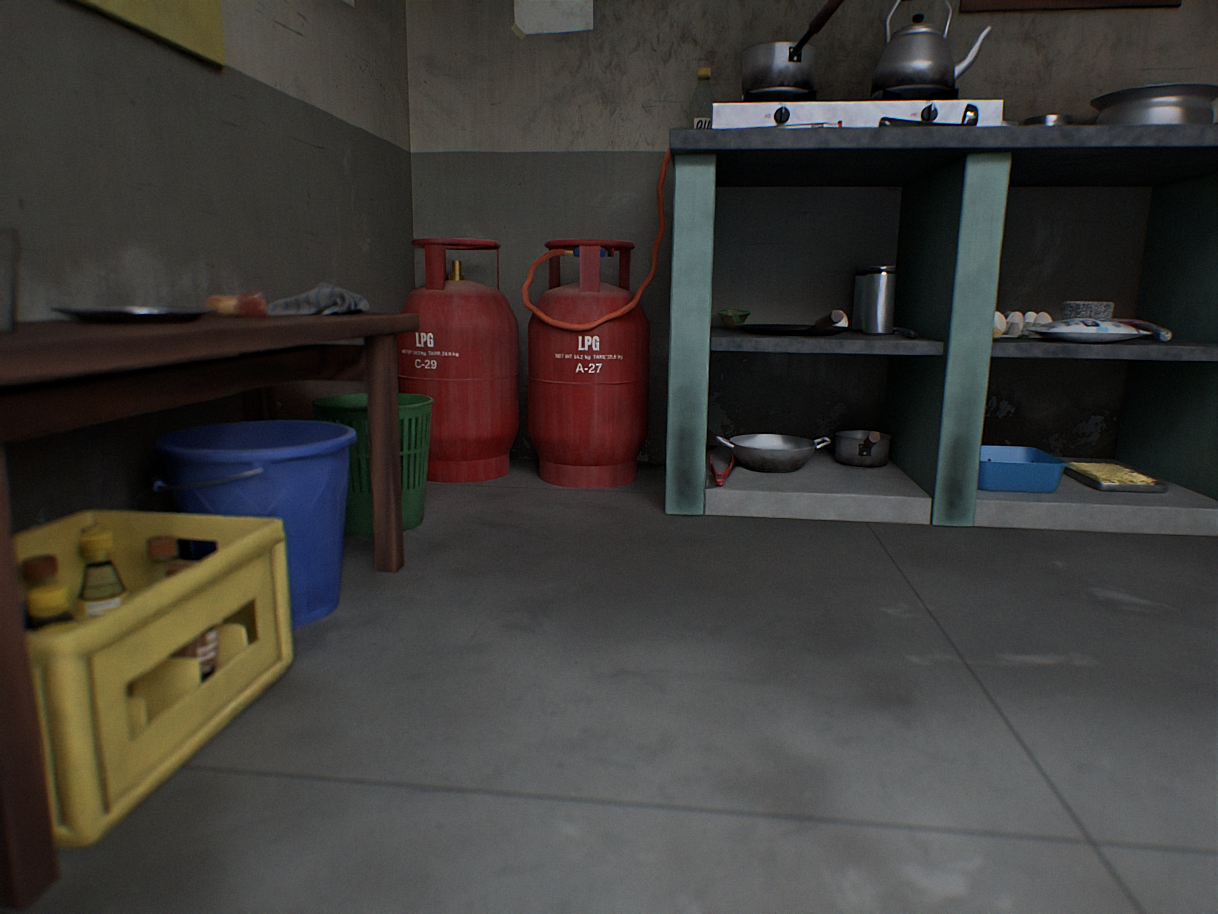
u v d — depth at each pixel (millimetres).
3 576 598
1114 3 1945
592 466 1996
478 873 676
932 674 1043
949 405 1663
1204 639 1162
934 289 1758
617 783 803
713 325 2217
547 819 747
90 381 830
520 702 958
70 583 993
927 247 1826
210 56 1292
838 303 2168
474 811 757
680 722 918
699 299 1680
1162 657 1102
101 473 1112
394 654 1080
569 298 1929
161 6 1174
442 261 1958
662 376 2259
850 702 969
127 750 739
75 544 998
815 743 879
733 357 2227
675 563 1458
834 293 2164
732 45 2076
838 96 2071
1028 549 1566
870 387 2200
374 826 734
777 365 2218
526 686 997
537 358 1977
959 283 1616
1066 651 1116
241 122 1415
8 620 604
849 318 2172
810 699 975
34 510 1002
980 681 1026
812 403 2226
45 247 1005
